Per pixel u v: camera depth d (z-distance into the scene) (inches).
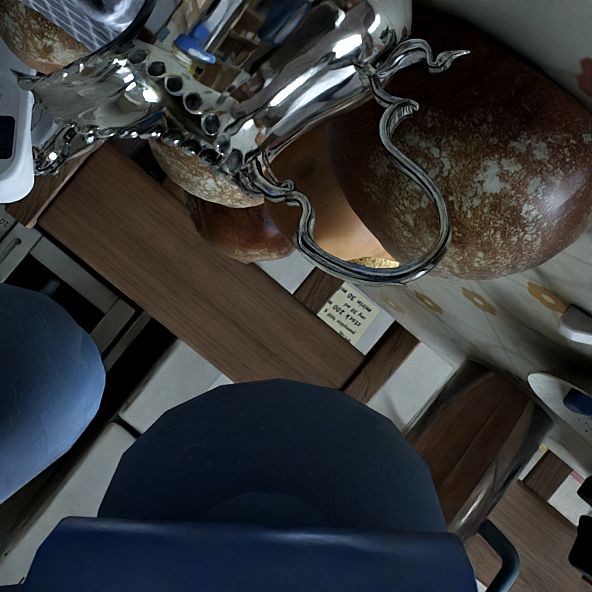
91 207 33.87
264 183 7.41
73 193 33.76
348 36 7.22
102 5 9.96
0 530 91.78
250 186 7.42
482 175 10.55
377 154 11.18
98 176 33.78
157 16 7.33
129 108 8.62
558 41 10.06
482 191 10.66
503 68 10.65
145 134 8.70
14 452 3.48
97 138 25.46
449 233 6.85
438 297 23.96
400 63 7.60
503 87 10.56
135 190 33.96
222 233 24.98
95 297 78.18
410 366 72.29
